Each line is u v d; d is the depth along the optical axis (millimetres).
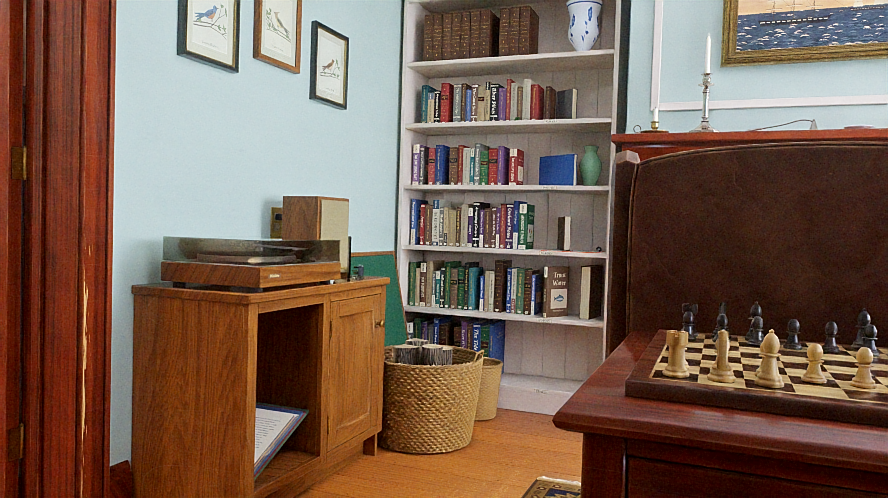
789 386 702
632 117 3020
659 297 1223
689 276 1197
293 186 2752
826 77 2738
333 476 2415
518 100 3432
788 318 1149
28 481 1926
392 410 2684
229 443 1898
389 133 3518
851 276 1104
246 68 2454
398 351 2809
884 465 547
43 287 1887
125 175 1977
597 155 3348
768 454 580
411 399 2647
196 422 1940
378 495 2257
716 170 1151
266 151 2581
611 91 3462
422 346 2785
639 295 1235
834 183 1091
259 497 1943
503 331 3645
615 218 1315
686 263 1195
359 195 3255
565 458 2685
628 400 693
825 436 588
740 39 2839
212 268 1939
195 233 2250
